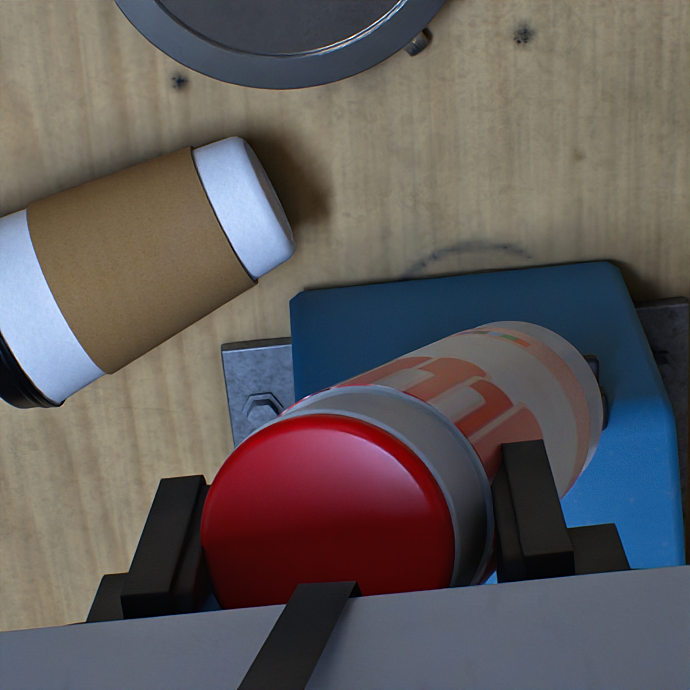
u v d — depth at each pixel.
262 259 0.577
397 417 0.199
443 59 0.596
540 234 0.629
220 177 0.569
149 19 0.564
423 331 0.596
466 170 0.616
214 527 0.197
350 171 0.614
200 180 0.568
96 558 0.686
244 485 0.196
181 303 0.574
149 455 0.664
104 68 0.591
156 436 0.661
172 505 0.208
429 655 0.132
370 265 0.632
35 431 0.657
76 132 0.601
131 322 0.572
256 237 0.571
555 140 0.612
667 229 0.631
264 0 0.566
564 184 0.621
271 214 0.570
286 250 0.580
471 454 0.206
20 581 0.689
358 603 0.144
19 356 0.567
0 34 0.583
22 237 0.571
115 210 0.568
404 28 0.570
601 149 0.615
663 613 0.135
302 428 0.193
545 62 0.598
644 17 0.592
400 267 0.633
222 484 0.196
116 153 0.606
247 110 0.601
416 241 0.628
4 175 0.607
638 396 0.549
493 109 0.606
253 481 0.195
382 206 0.621
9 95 0.593
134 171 0.579
